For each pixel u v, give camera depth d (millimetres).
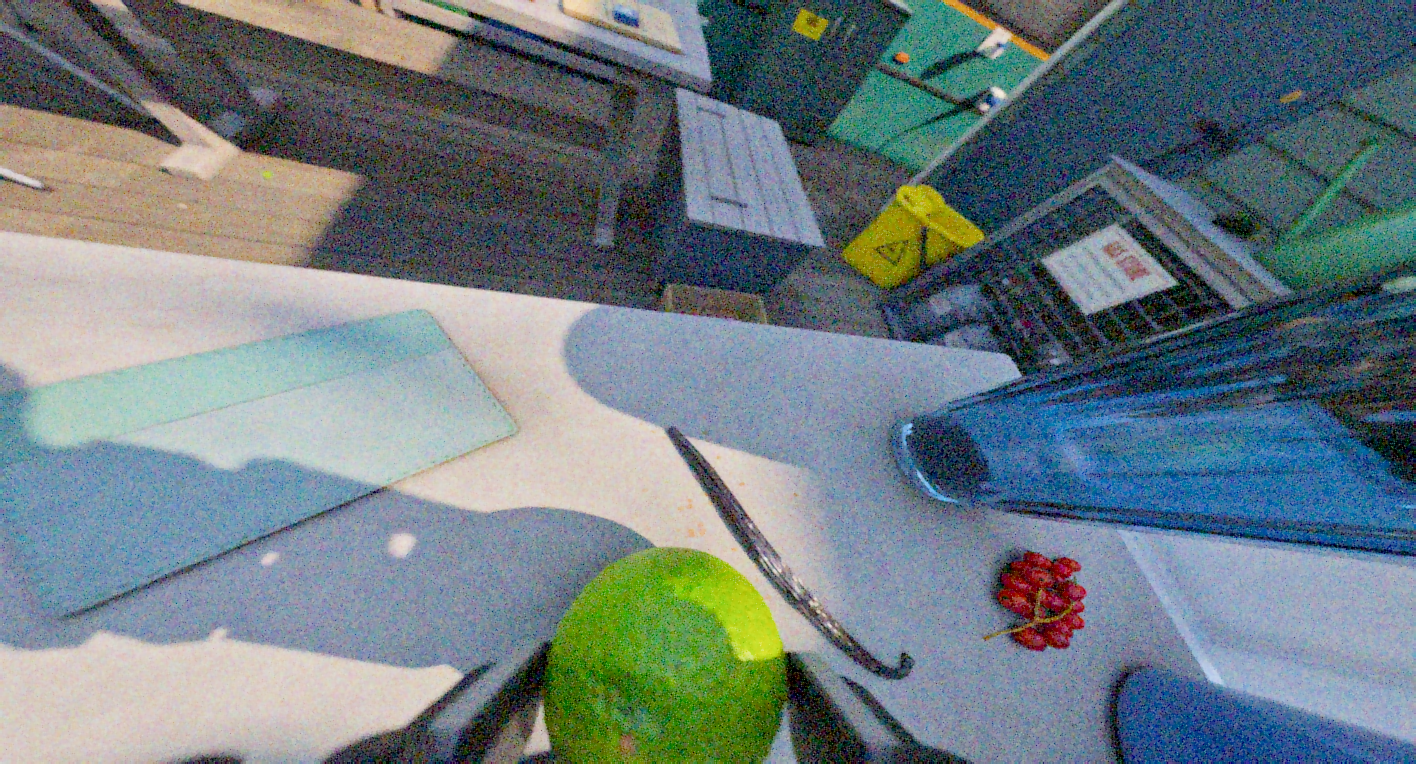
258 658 78
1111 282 987
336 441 100
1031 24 2099
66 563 75
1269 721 116
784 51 1931
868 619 126
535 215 1334
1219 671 380
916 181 2108
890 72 2313
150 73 844
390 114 1355
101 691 70
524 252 1230
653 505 122
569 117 1081
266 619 82
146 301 105
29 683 68
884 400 187
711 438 142
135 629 75
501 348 133
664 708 56
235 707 74
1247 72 1064
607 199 1243
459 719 50
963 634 135
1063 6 2023
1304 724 113
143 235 875
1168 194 959
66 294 99
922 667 124
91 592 74
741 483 136
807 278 1701
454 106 1023
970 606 142
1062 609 147
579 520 112
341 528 93
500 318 139
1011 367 245
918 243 1602
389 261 1051
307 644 82
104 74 1057
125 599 77
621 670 59
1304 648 395
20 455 81
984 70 2330
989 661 133
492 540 103
